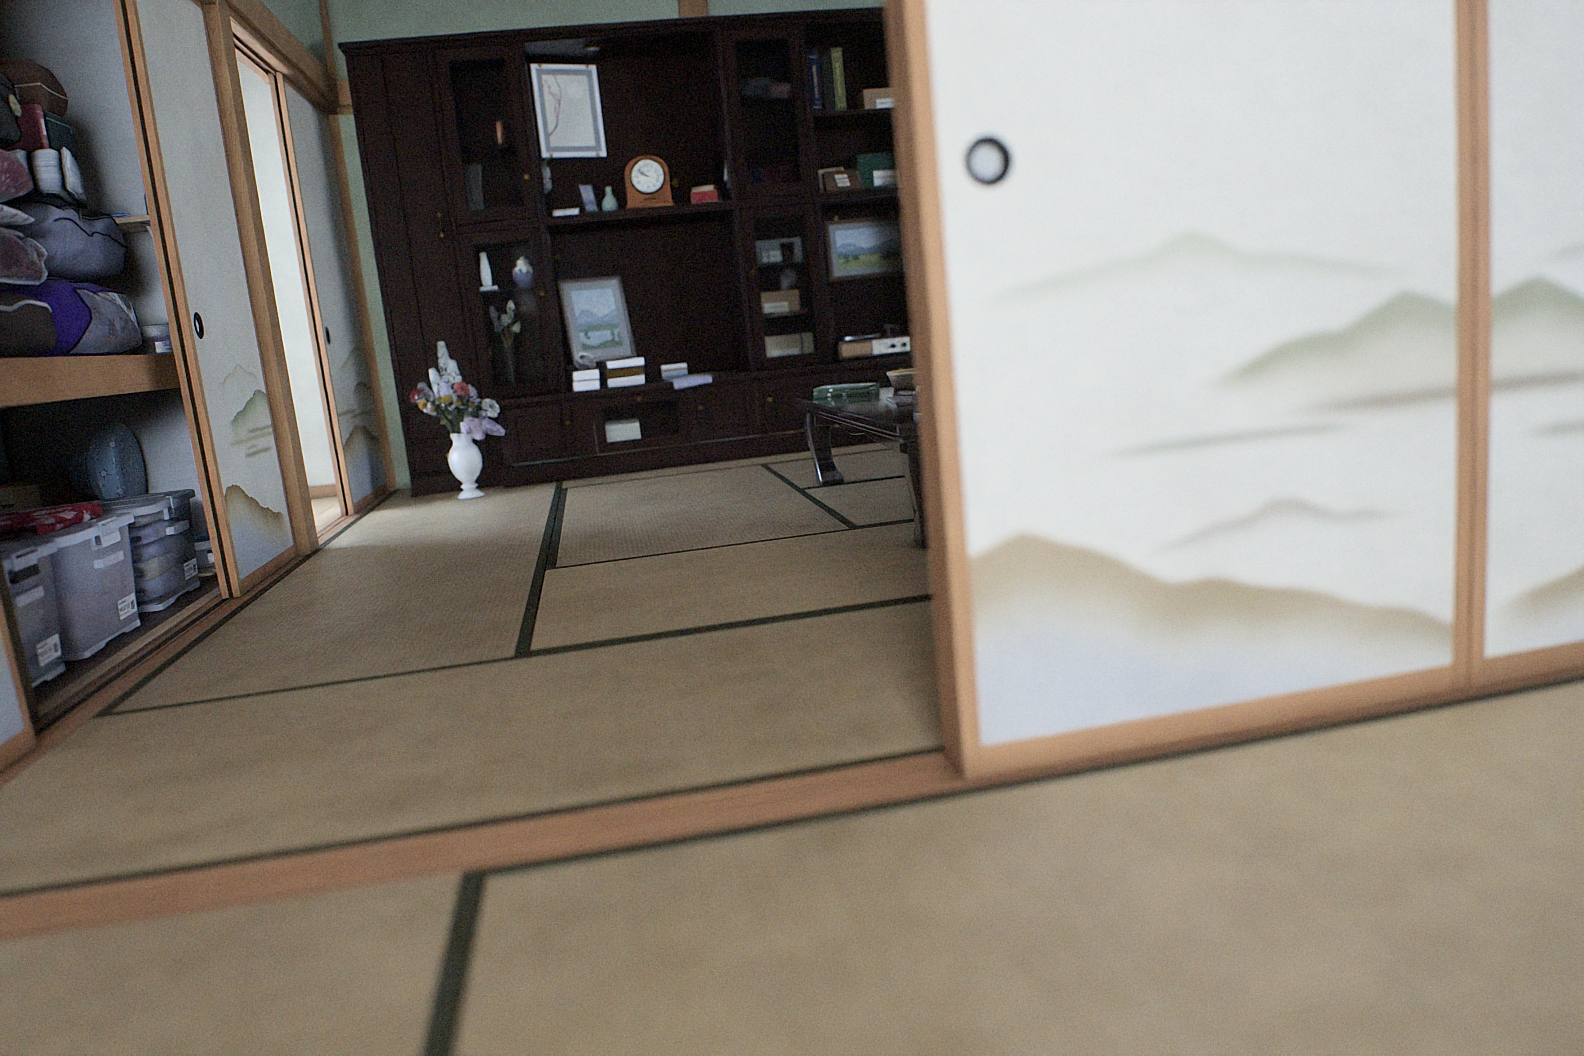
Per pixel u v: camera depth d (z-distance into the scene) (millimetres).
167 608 3256
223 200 3639
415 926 1268
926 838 1363
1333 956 1032
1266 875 1190
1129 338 1448
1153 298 1444
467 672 2287
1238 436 1500
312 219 4878
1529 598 1631
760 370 5630
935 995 1044
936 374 1410
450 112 5171
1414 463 1556
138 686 2428
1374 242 1485
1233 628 1550
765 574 2919
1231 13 1395
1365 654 1597
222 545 3339
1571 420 1590
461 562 3537
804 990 1073
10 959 1265
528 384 5459
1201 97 1408
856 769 1594
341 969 1188
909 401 3574
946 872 1274
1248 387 1490
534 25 5570
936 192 1370
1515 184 1508
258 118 5422
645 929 1216
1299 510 1536
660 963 1146
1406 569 1584
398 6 5443
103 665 2635
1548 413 1581
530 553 3570
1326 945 1050
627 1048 1009
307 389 5691
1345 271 1485
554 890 1324
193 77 3462
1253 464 1511
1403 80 1452
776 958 1134
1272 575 1546
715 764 1667
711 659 2207
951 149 1365
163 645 2810
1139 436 1475
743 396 5537
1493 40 1464
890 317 6129
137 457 3705
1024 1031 977
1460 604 1610
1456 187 1492
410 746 1876
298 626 2865
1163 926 1116
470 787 1670
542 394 5474
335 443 4952
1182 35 1389
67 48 3586
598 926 1232
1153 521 1500
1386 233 1486
